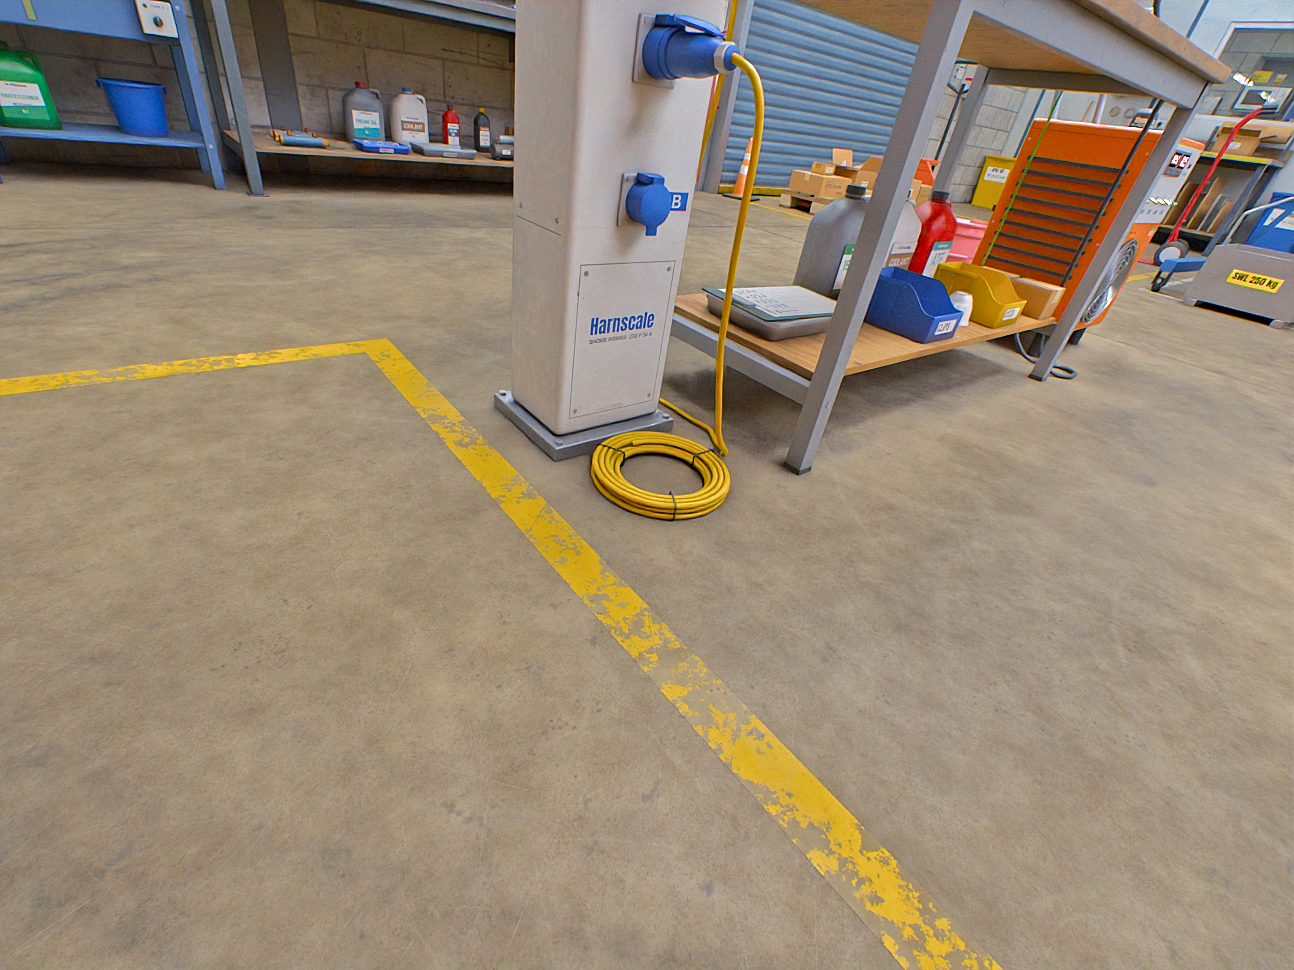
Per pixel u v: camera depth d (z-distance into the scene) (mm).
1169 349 2487
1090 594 982
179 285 1632
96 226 1992
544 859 539
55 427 1001
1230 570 1099
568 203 901
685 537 970
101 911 467
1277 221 4177
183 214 2267
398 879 511
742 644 790
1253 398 2046
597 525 967
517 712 661
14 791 530
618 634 776
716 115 4792
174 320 1431
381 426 1141
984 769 677
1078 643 877
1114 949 537
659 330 1143
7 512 819
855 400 1563
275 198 2710
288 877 502
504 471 1064
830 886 551
